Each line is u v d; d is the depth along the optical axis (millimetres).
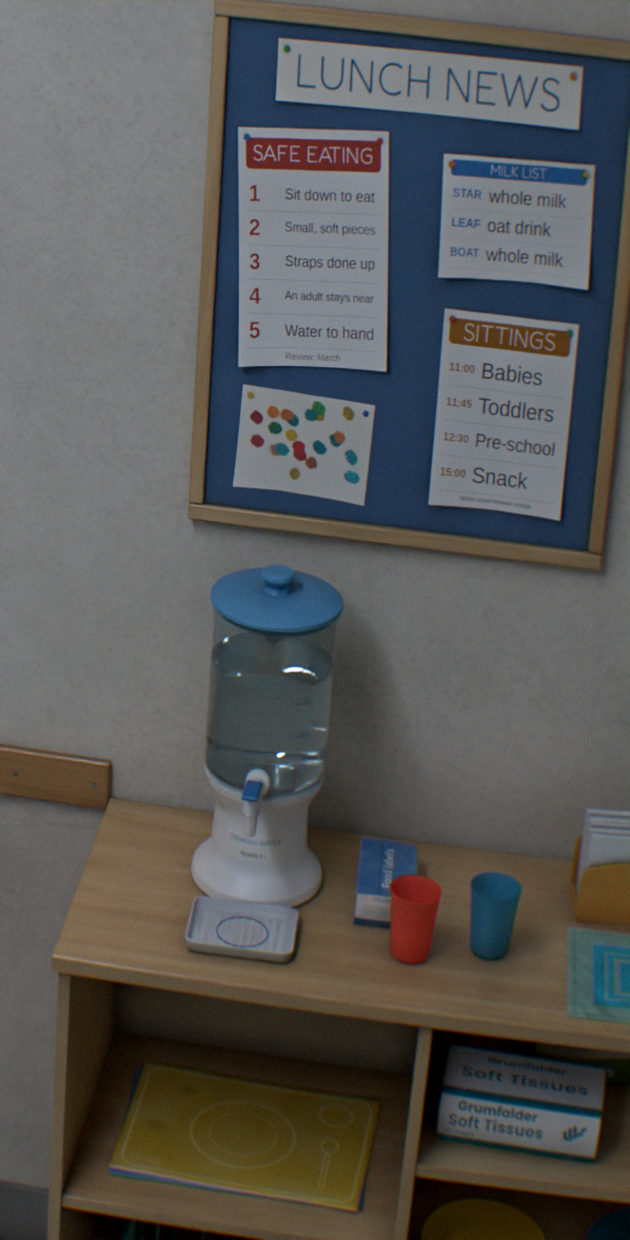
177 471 3418
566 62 3128
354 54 3185
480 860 3436
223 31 3208
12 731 3588
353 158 3225
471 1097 3189
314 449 3350
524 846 3466
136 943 3206
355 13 3164
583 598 3342
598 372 3236
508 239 3209
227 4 3196
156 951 3190
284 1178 3345
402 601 3401
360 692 3453
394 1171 3371
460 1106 3196
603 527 3287
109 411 3414
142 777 3564
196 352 3345
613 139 3143
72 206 3341
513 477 3300
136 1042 3652
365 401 3318
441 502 3326
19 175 3345
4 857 3651
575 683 3380
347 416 3327
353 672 3446
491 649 3392
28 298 3393
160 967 3154
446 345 3270
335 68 3196
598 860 3267
